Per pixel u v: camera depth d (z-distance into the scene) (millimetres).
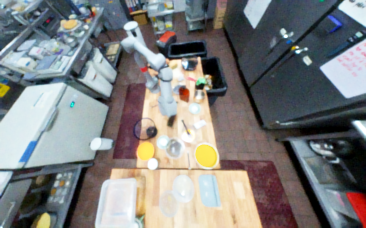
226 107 1685
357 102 611
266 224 1067
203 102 832
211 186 576
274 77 1119
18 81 1252
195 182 598
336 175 987
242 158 1354
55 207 1204
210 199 553
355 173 976
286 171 1235
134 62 2506
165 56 2154
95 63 1707
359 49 576
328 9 688
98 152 1666
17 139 968
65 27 1471
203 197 560
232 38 2001
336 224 863
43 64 1242
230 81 1888
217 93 1014
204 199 556
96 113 1680
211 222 519
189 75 974
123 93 2128
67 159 1230
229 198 548
